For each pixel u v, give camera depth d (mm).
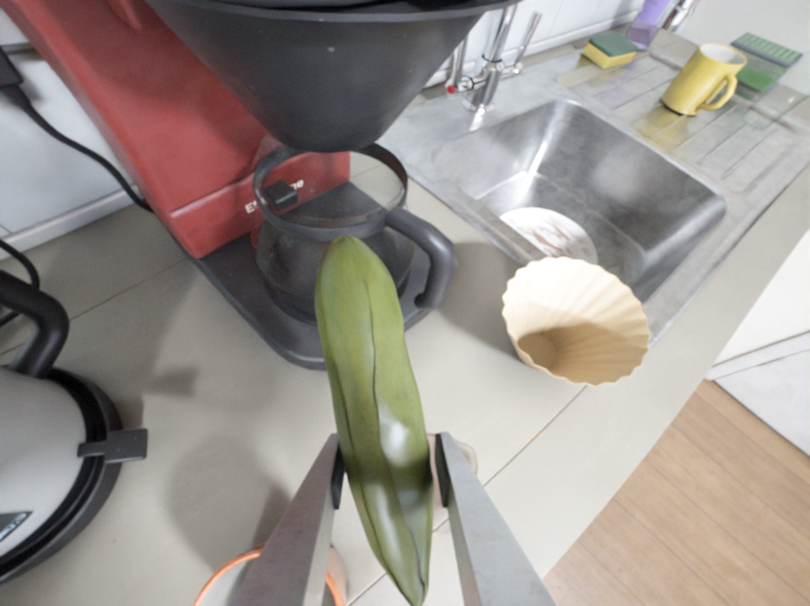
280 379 347
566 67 690
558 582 1030
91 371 329
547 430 350
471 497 126
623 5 784
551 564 295
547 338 396
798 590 1085
